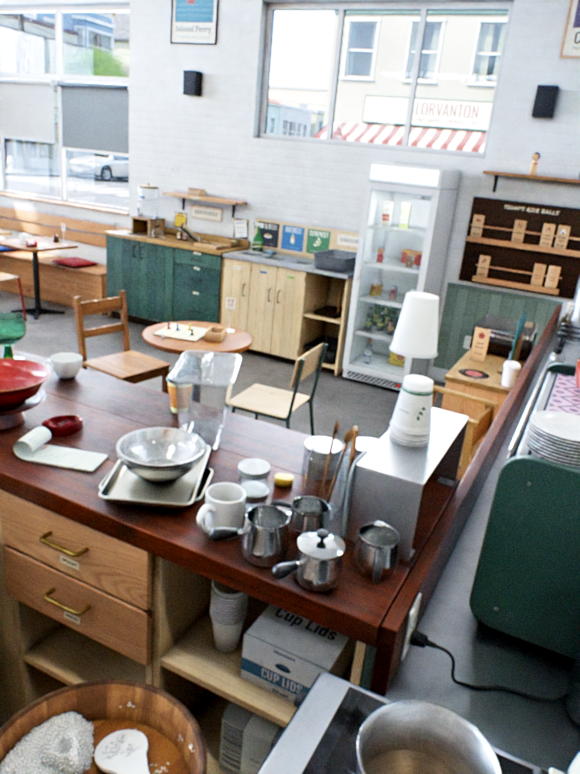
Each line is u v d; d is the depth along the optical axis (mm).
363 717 968
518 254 5123
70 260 6881
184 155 6287
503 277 5225
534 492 1162
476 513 1753
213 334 3659
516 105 4844
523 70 4757
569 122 4716
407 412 1332
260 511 1238
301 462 1617
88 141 6868
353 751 910
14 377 1734
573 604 1188
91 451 1564
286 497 1443
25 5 6741
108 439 1635
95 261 7195
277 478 1480
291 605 1143
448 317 5536
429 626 1297
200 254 5942
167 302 6276
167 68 6105
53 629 1730
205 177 6249
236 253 5807
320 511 1321
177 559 1245
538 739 1057
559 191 4875
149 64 6181
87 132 6841
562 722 1096
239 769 1446
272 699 1317
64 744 1007
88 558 1375
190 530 1281
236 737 1417
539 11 4606
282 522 1239
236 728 1410
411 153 5296
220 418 1834
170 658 1396
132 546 1300
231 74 5825
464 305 5443
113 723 1092
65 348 5612
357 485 1255
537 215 4979
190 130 6179
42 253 7468
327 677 1040
